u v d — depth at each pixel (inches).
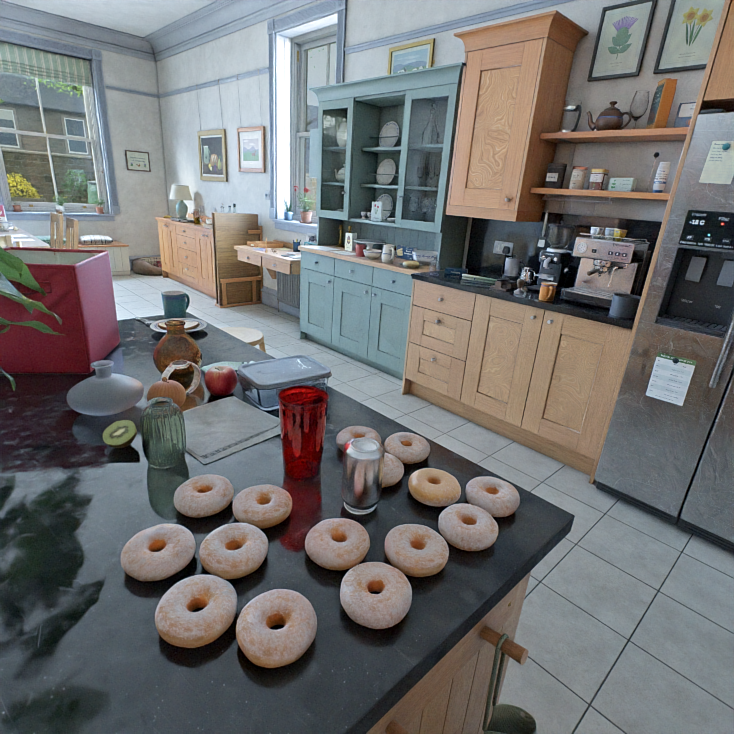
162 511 28.48
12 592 22.33
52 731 16.91
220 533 25.32
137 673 19.09
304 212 192.01
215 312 208.14
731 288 74.92
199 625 20.06
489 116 110.91
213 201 247.60
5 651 19.58
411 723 25.69
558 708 53.97
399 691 19.81
